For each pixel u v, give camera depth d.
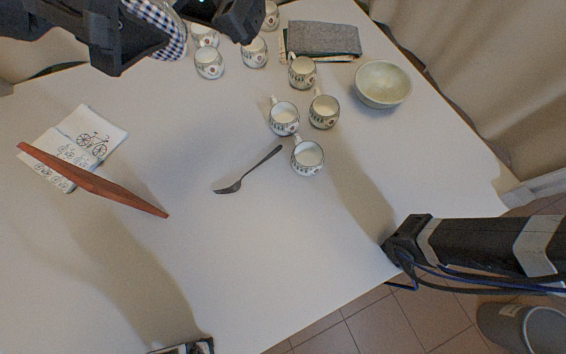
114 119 0.582
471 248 0.245
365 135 0.569
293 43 0.648
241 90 0.621
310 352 1.057
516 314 0.930
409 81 0.547
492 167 0.538
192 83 0.629
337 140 0.563
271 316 0.419
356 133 0.571
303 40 0.653
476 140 0.566
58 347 0.399
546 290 0.186
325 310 0.423
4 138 0.558
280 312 0.422
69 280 0.439
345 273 0.448
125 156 0.542
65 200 0.500
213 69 0.597
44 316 0.416
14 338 0.403
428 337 1.083
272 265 0.452
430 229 0.317
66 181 0.499
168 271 0.447
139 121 0.580
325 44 0.647
